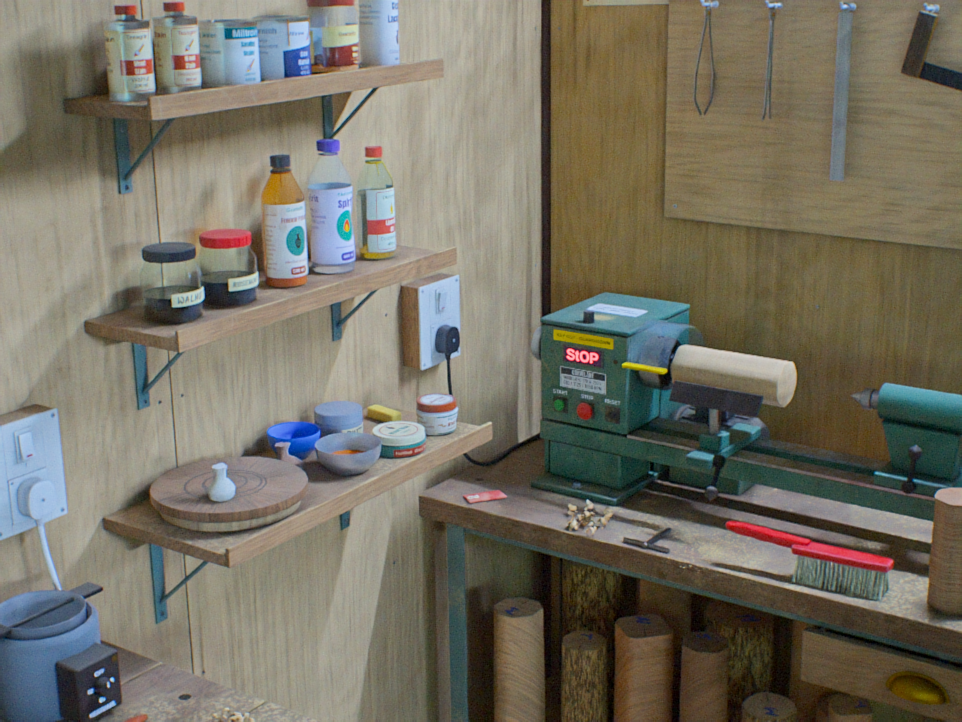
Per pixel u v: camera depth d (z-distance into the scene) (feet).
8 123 6.589
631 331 8.906
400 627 9.693
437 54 9.079
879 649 7.849
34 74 6.663
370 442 8.096
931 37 8.351
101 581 7.466
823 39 8.821
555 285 10.423
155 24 6.858
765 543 8.520
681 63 9.392
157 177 7.360
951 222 8.646
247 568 8.363
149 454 7.605
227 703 6.586
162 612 7.834
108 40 6.632
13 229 6.698
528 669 9.703
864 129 8.811
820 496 8.415
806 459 8.718
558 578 11.048
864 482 8.252
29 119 6.678
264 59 7.430
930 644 7.550
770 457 8.656
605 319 9.161
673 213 9.685
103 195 7.096
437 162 9.248
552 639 11.225
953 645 7.479
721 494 9.257
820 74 8.884
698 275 9.750
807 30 8.864
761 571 8.155
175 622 7.951
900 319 9.024
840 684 8.019
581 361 9.112
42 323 6.913
